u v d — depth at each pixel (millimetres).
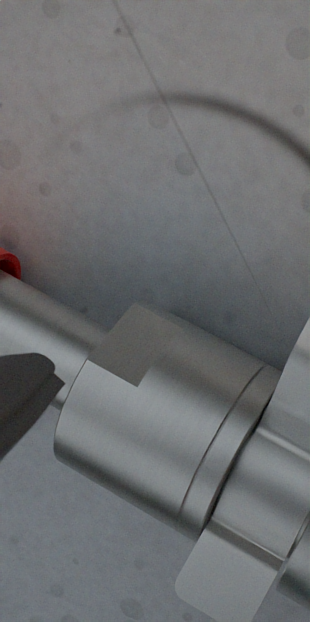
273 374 131
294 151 132
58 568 178
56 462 170
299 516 123
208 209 141
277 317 142
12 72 146
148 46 136
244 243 140
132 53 137
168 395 126
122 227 148
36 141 149
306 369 121
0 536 182
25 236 156
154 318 135
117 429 127
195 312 148
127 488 131
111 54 139
